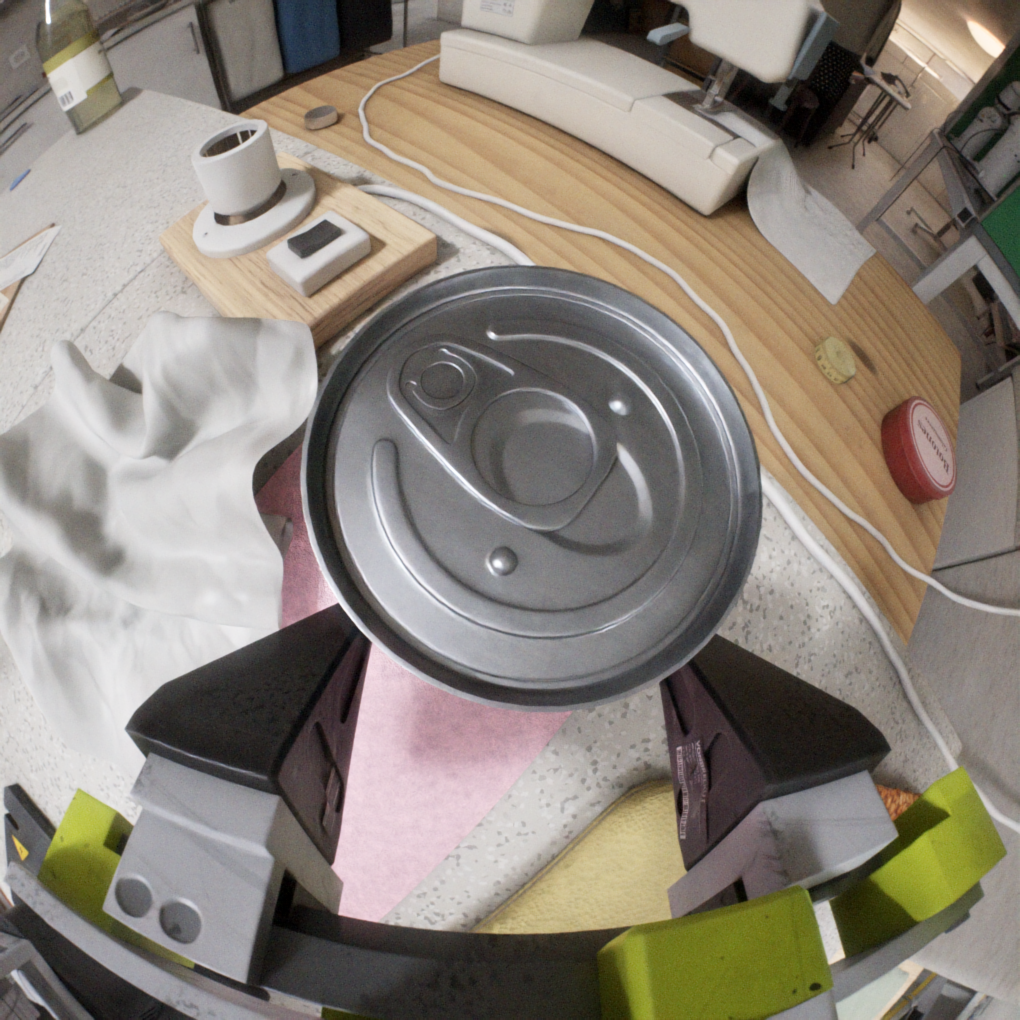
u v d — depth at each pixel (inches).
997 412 14.05
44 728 4.50
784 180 14.74
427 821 5.29
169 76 26.03
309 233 5.90
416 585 2.30
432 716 5.68
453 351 2.62
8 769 3.90
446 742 5.62
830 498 11.79
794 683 2.68
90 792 4.43
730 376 12.46
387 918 4.85
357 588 2.27
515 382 2.59
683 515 2.54
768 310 13.52
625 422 2.66
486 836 5.43
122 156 8.02
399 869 5.03
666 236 13.72
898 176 92.06
